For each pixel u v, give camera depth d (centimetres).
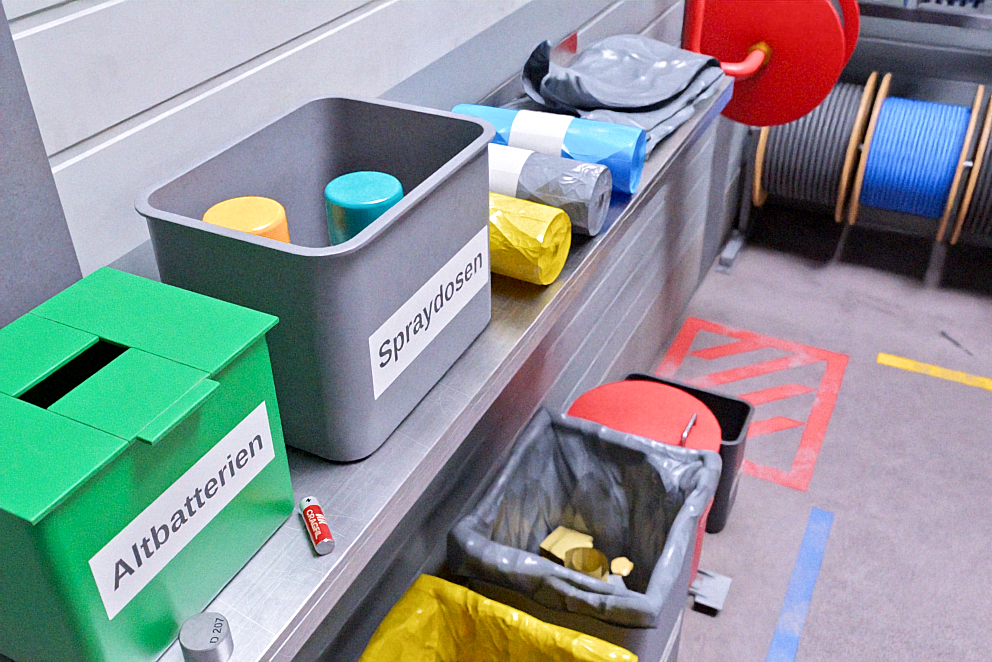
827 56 202.3
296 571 68.5
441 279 81.4
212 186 80.4
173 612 62.3
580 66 143.7
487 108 119.1
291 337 71.9
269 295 70.5
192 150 84.5
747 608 203.9
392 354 76.7
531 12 141.8
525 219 95.8
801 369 273.0
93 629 55.8
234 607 66.0
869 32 311.2
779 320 293.6
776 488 233.6
